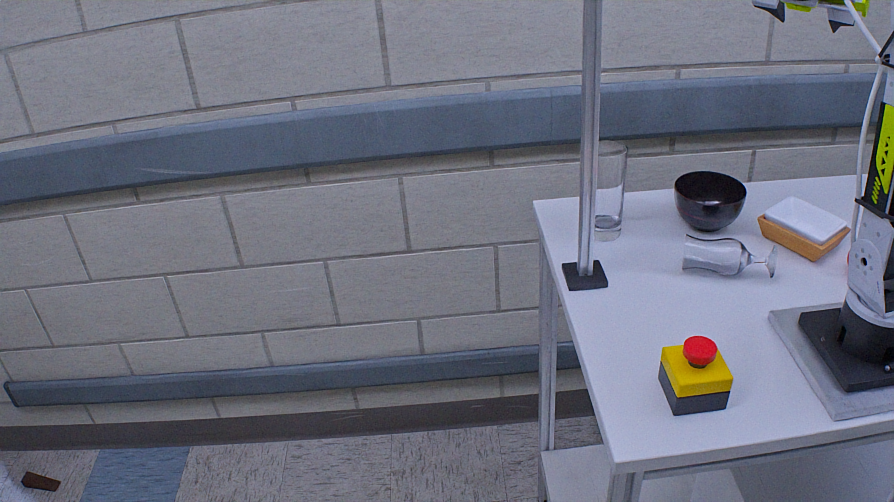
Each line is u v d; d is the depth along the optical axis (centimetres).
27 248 156.1
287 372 178.4
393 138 142.3
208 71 134.6
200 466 189.2
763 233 108.5
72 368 178.7
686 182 114.9
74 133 140.2
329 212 154.8
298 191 151.4
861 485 111.7
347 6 129.0
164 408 188.3
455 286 168.1
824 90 139.0
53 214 151.5
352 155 144.1
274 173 148.7
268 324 172.3
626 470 76.1
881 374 77.5
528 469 181.1
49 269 159.9
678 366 79.2
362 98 139.9
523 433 191.7
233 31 130.3
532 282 168.4
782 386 81.8
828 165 152.9
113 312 168.2
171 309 168.4
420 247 161.2
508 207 156.2
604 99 139.2
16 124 137.8
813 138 148.8
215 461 190.5
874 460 115.7
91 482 185.3
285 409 189.9
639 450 76.1
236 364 179.6
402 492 178.0
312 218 155.5
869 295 77.1
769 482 115.2
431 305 171.1
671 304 97.1
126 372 180.2
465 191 153.4
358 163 148.3
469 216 157.1
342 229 157.5
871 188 73.9
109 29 128.2
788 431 75.8
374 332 175.2
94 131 140.3
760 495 113.2
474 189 153.2
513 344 179.5
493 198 154.7
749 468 118.3
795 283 98.5
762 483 115.2
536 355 178.3
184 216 153.5
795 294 96.4
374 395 188.0
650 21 132.8
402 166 149.2
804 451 78.5
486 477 180.0
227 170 144.5
